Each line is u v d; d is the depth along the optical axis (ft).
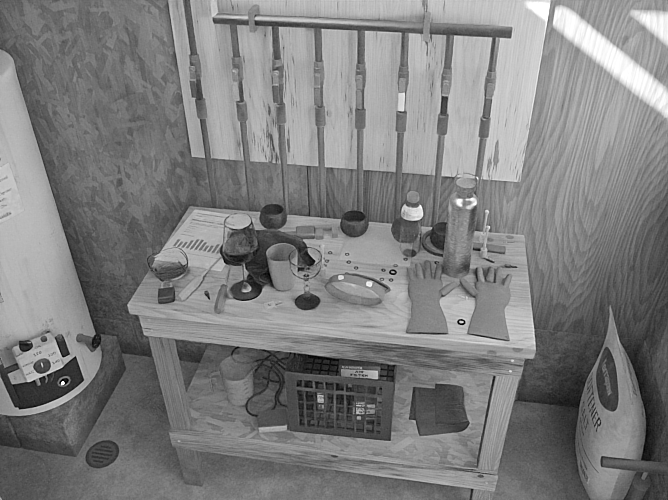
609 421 6.669
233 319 5.800
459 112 6.376
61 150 7.483
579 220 6.923
